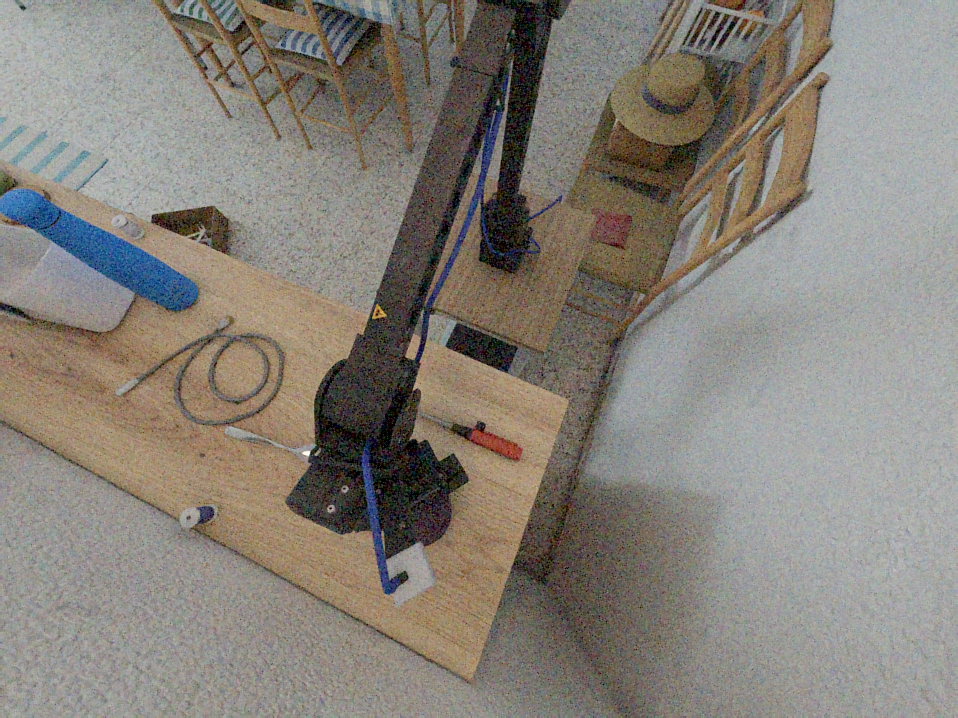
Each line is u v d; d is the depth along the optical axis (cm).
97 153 188.8
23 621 28.8
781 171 76.4
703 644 49.5
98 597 34.3
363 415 27.2
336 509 27.9
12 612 29.1
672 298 113.6
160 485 55.4
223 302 66.0
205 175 184.1
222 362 62.1
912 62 55.8
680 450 74.3
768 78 102.7
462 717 40.8
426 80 204.9
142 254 55.5
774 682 38.7
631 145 123.2
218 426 58.5
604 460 113.5
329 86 206.5
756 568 46.3
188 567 44.6
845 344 47.1
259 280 67.6
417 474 40.4
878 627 32.2
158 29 223.0
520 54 39.1
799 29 103.0
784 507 46.0
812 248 60.6
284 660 37.1
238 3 130.1
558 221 84.1
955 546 29.5
